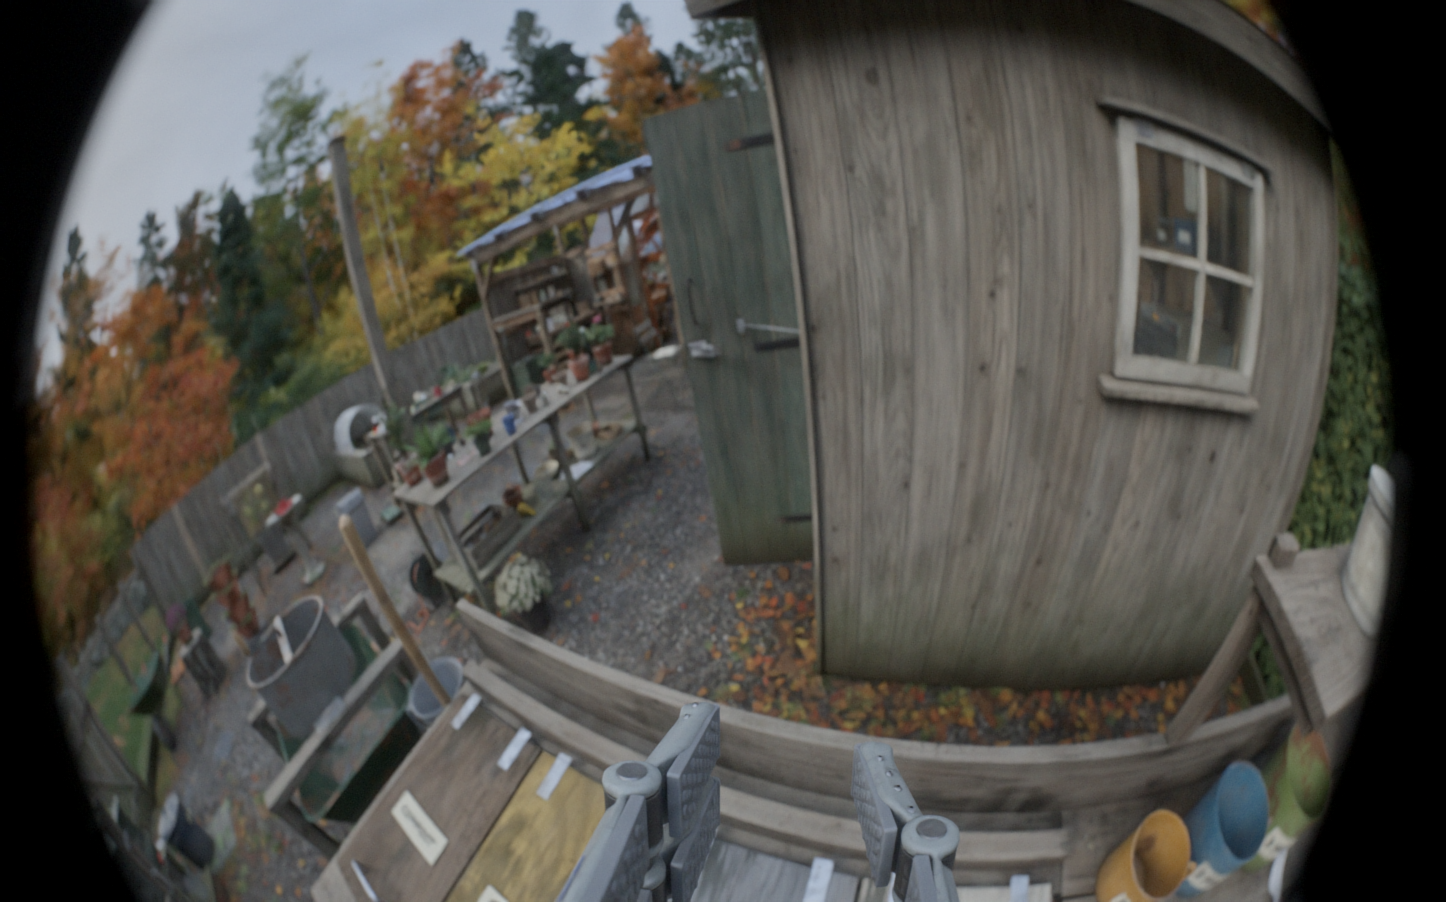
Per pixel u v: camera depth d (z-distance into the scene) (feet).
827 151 2.537
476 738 1.911
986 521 3.244
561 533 9.168
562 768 1.744
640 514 9.196
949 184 2.280
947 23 1.704
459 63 63.535
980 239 2.351
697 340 5.483
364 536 10.521
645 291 20.840
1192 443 1.904
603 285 24.779
